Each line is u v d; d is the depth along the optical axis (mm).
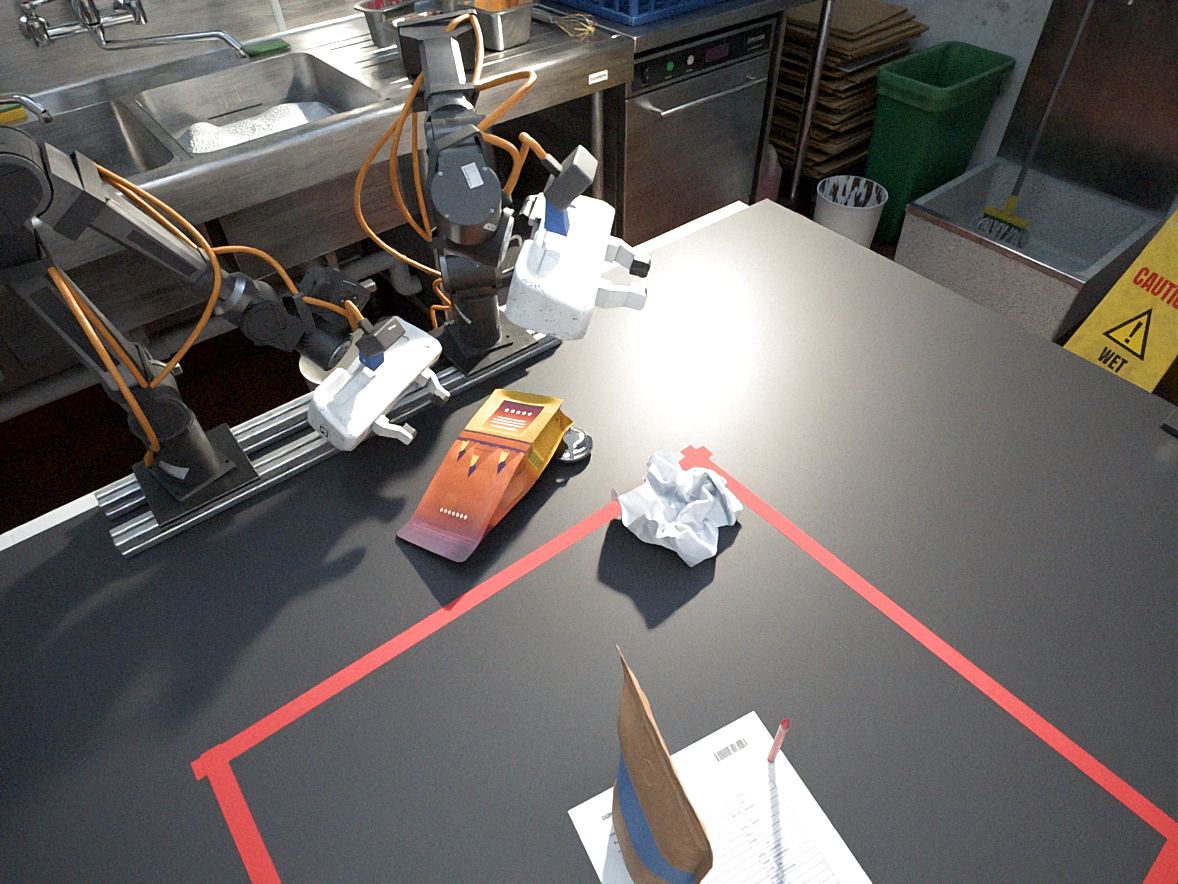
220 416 2209
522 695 761
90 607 837
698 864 499
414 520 920
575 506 938
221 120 1825
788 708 749
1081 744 717
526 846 660
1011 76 2651
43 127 1594
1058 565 867
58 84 1660
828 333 1186
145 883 637
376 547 895
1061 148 2621
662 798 519
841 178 2703
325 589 854
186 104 1755
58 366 2058
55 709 750
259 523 923
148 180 1318
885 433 1026
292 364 2378
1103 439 1014
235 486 918
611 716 745
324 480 973
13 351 1403
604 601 840
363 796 691
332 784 698
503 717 745
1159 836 655
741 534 905
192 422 877
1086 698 750
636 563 876
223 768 708
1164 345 1931
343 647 801
